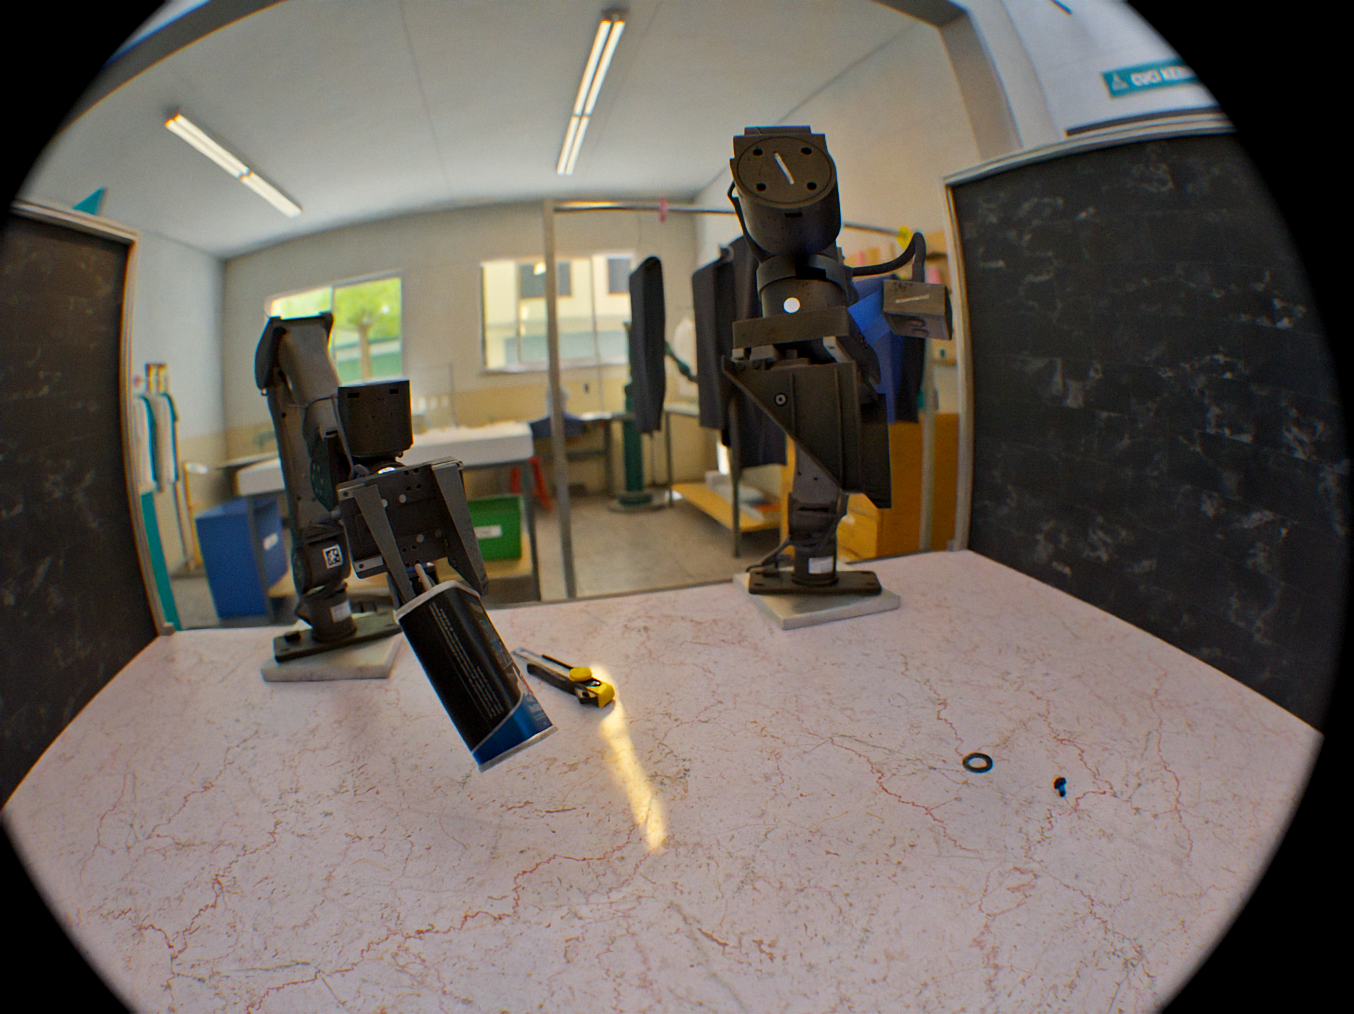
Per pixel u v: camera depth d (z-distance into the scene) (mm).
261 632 744
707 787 436
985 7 1068
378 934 265
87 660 467
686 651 685
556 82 2636
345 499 389
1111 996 122
